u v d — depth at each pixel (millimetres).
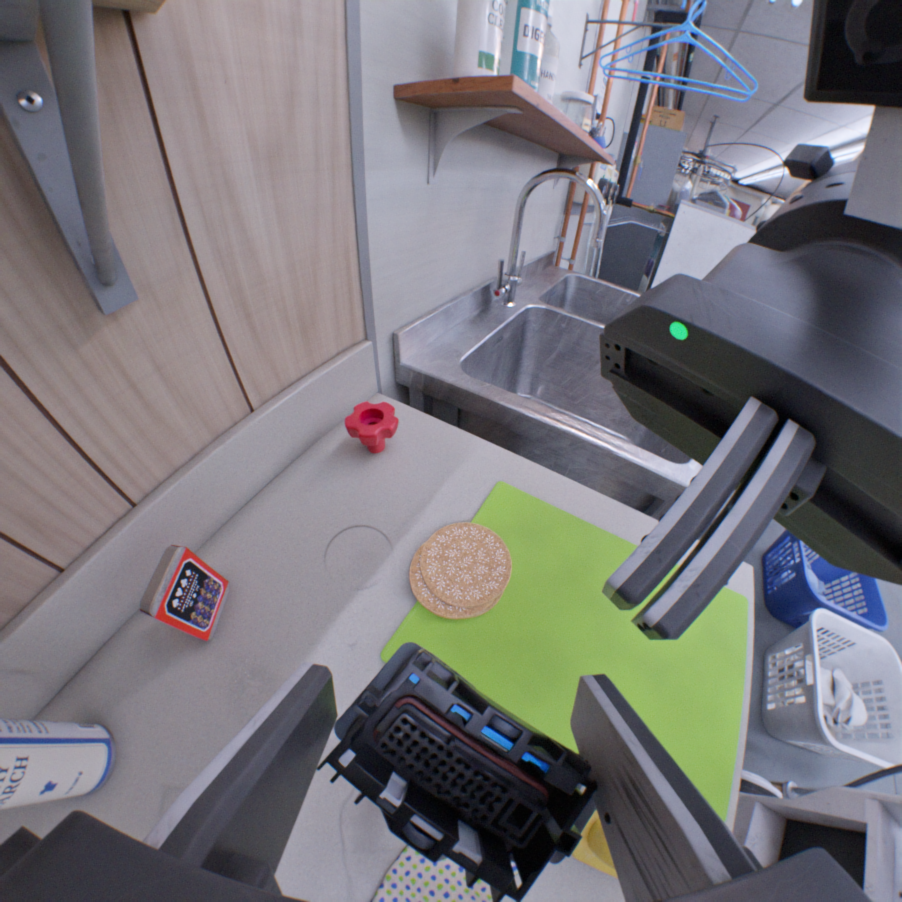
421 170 407
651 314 78
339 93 239
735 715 223
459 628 300
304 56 187
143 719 192
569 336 847
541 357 933
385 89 276
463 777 52
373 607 311
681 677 258
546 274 1065
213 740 197
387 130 317
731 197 5244
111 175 133
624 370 108
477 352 657
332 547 353
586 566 352
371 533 370
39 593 174
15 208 95
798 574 944
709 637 285
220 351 291
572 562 355
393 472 435
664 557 59
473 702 64
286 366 383
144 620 257
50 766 109
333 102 241
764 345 57
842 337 51
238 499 365
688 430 95
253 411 365
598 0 505
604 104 712
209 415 309
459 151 449
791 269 67
